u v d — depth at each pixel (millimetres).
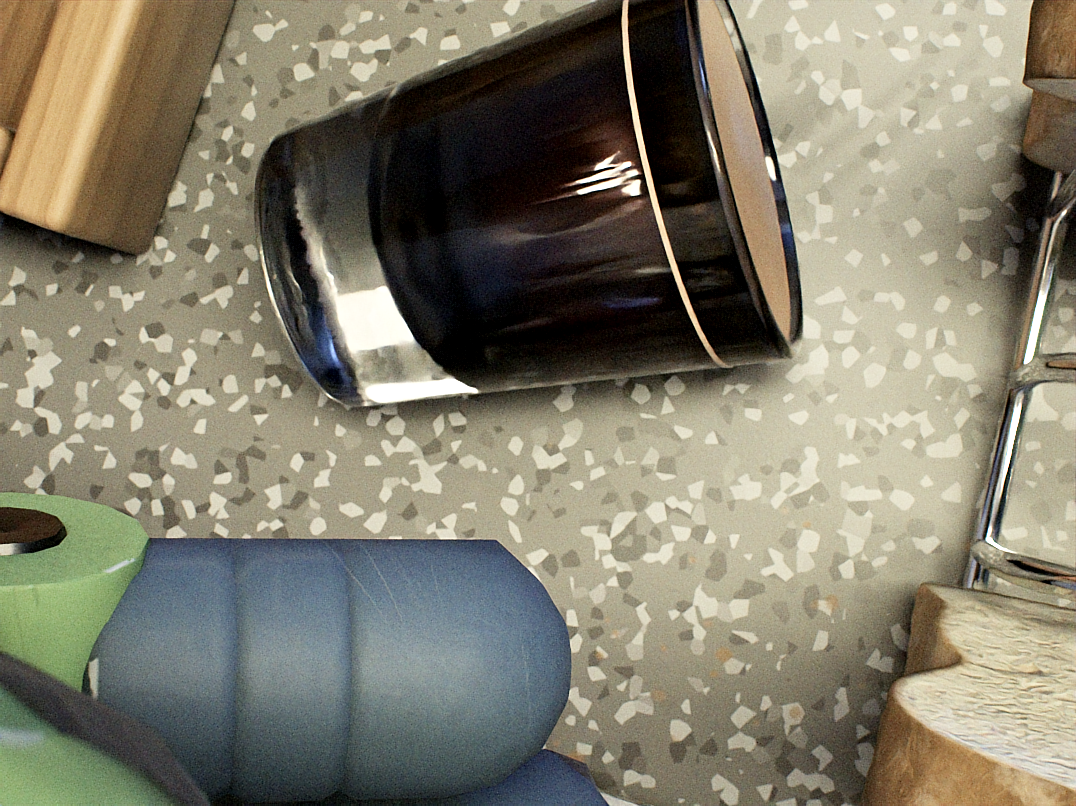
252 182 283
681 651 270
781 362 269
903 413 267
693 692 270
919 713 168
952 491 265
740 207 238
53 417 287
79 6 254
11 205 254
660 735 271
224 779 98
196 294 284
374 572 100
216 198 284
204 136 284
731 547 270
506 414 276
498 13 278
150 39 259
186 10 267
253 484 281
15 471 287
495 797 110
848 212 269
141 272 285
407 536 277
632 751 271
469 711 98
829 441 268
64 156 253
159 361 284
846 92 269
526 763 113
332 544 102
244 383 282
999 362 265
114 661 95
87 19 253
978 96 266
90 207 259
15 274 288
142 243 280
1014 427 255
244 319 282
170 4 262
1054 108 203
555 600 274
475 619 99
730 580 270
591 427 274
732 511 270
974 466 265
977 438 265
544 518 274
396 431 278
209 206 284
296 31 282
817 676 267
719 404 271
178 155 282
